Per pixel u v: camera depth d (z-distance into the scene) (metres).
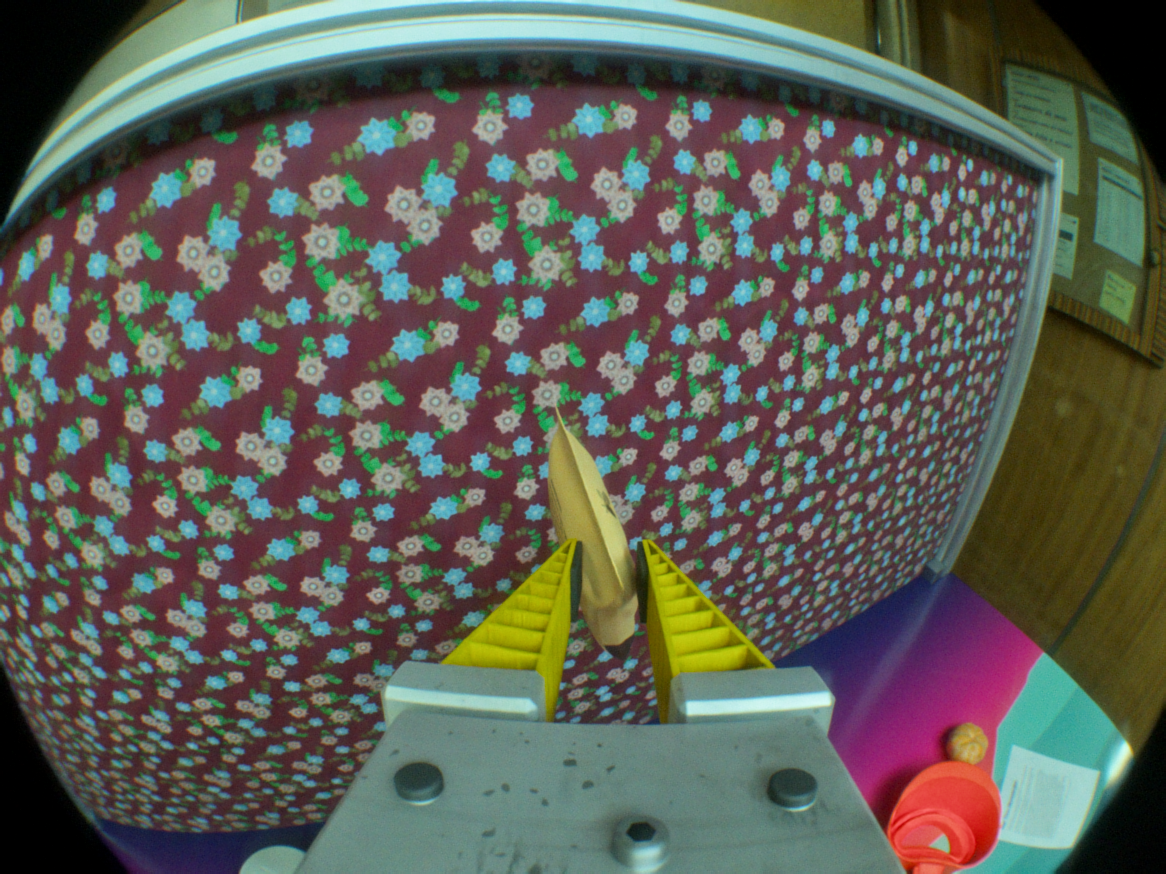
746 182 0.291
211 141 0.169
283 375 0.239
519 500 0.339
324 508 0.283
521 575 0.372
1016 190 0.411
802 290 0.351
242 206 0.192
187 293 0.198
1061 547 0.941
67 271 0.156
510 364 0.290
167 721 0.300
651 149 0.259
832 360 0.399
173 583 0.258
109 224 0.160
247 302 0.214
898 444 0.510
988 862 0.321
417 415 0.282
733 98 0.260
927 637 0.636
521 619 0.119
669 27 0.206
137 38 0.346
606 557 0.176
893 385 0.455
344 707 0.368
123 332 0.188
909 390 0.472
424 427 0.287
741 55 0.220
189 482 0.239
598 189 0.260
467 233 0.245
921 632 0.646
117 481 0.216
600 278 0.287
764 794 0.050
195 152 0.168
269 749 0.359
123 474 0.217
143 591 0.250
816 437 0.438
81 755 0.265
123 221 0.164
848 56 0.239
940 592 0.706
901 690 0.569
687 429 0.369
